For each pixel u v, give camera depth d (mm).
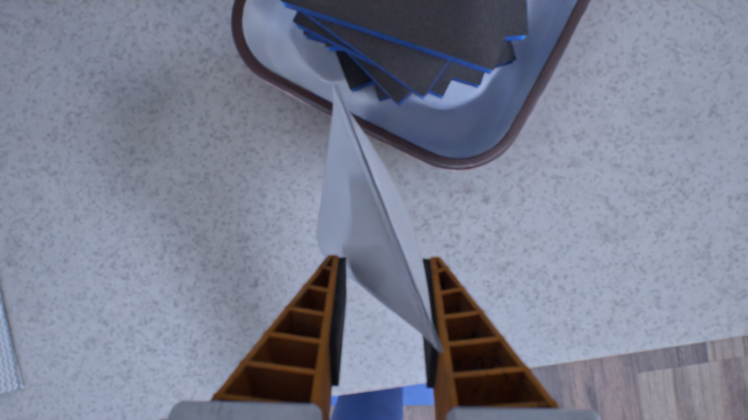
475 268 392
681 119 376
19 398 423
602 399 1307
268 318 405
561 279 388
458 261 393
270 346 119
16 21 405
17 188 412
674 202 380
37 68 406
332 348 120
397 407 817
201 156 401
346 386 404
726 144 375
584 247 386
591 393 1308
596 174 382
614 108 379
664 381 1294
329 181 138
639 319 386
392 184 140
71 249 412
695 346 1285
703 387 1289
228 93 397
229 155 400
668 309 384
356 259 139
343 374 403
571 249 387
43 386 421
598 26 376
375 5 275
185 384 412
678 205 380
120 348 414
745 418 1286
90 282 413
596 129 381
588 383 1307
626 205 382
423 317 112
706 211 379
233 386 106
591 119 380
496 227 389
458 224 391
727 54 371
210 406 95
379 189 117
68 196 410
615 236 384
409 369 400
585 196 384
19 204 413
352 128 109
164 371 413
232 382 105
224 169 400
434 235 393
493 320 393
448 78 300
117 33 400
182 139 401
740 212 377
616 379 1302
